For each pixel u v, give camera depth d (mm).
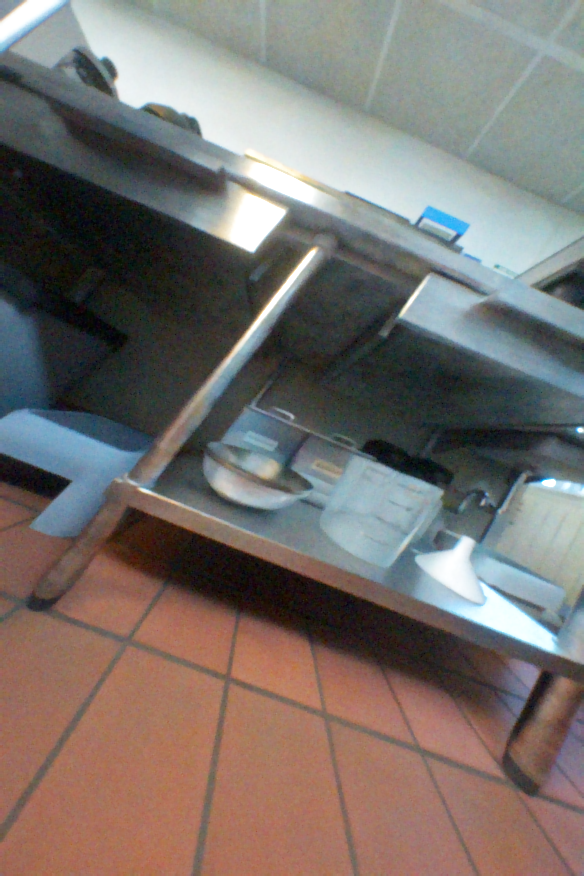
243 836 188
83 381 893
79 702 223
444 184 1100
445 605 322
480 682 471
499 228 1100
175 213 315
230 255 353
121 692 242
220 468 327
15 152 316
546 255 1105
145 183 316
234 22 998
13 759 180
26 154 311
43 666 237
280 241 371
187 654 302
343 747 273
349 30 905
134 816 177
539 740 311
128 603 336
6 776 172
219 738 239
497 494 975
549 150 990
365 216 323
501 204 1114
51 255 774
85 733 206
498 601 426
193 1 988
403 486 364
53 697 219
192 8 1007
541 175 1068
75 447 436
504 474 986
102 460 437
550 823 282
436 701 384
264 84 1078
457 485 966
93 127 315
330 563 305
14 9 175
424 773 280
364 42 918
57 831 160
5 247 673
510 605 431
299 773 237
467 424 665
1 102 312
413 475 684
